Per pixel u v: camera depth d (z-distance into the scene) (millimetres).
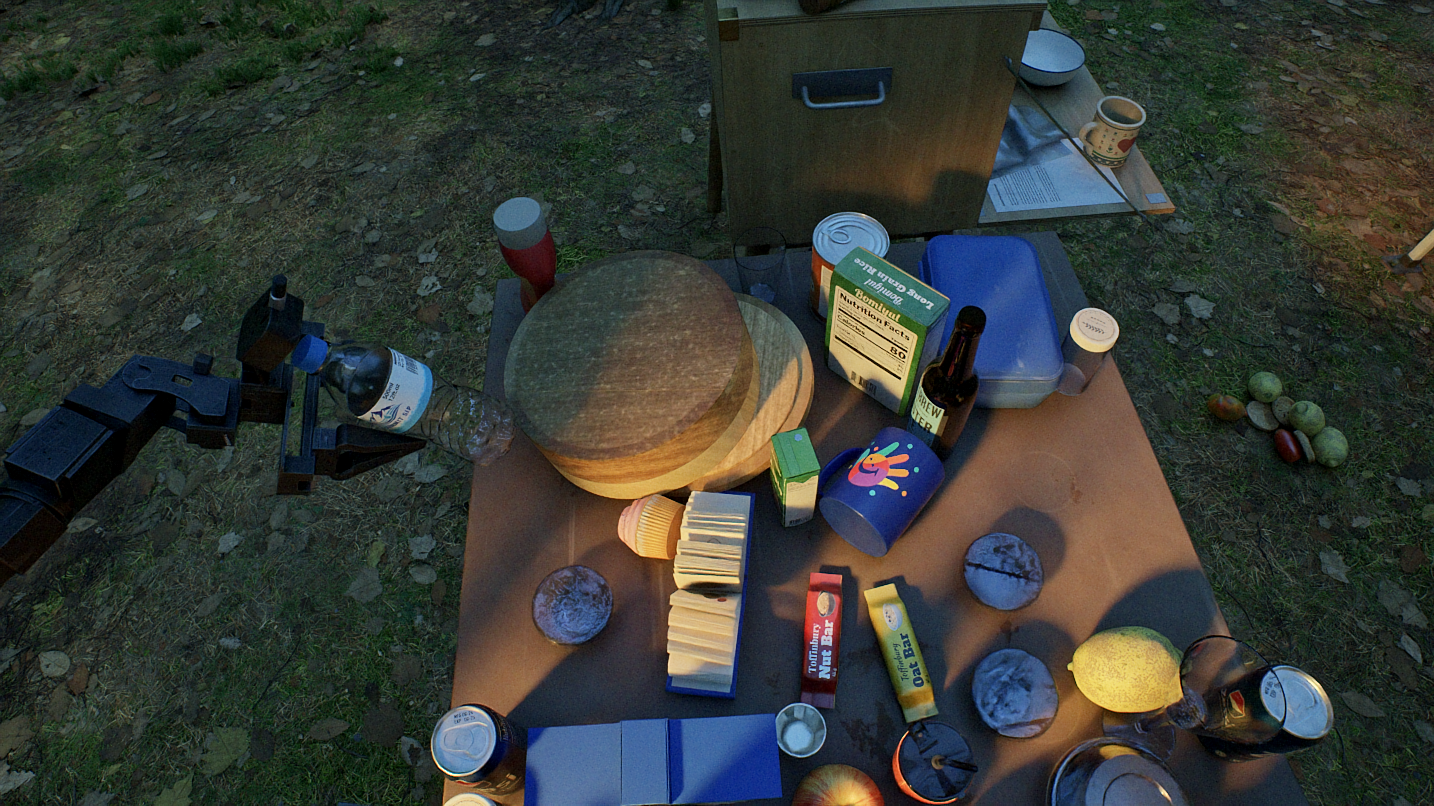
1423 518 1591
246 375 547
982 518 778
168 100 2803
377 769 1372
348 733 1413
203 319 2092
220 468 1787
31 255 2289
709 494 745
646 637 717
